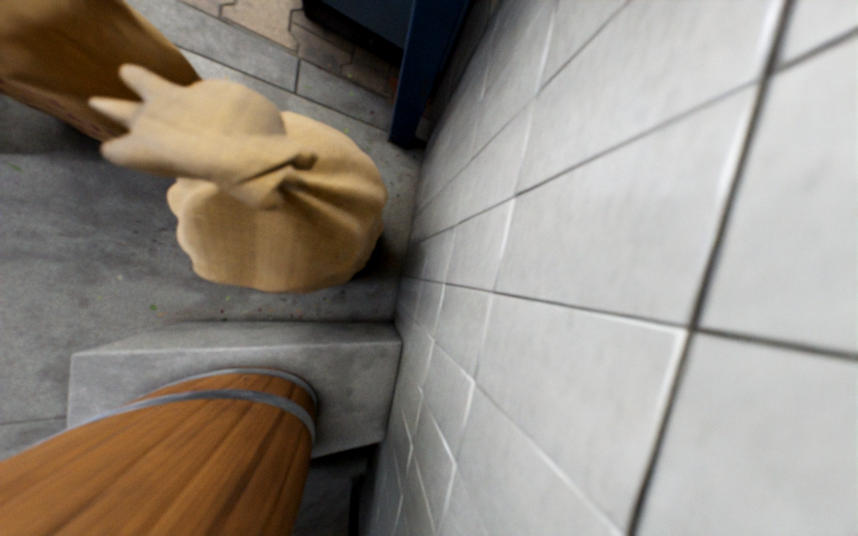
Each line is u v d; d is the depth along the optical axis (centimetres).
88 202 45.9
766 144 8.0
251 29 52.4
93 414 35.7
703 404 8.4
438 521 26.1
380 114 67.4
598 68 15.3
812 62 7.4
